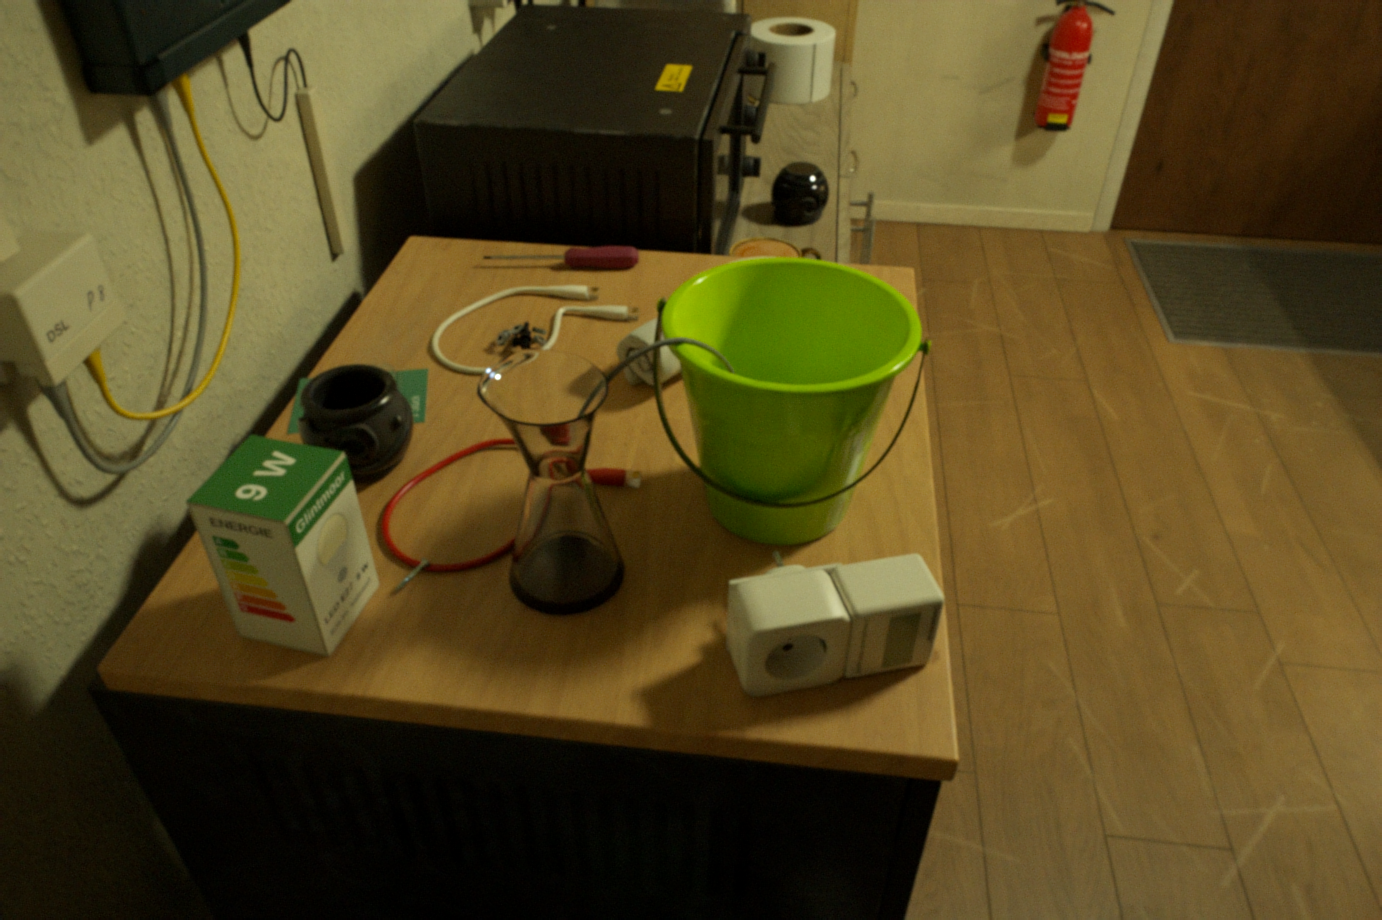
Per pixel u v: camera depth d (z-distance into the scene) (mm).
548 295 1017
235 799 729
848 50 2054
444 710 633
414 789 692
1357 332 2762
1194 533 2150
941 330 2767
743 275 743
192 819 755
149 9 685
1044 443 2385
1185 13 2825
